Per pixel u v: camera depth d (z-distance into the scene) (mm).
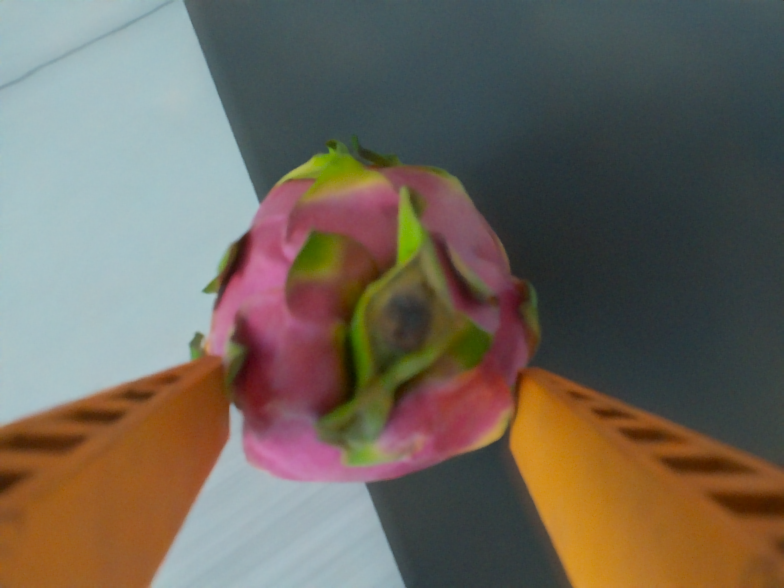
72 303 201
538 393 90
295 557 153
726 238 198
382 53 263
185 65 271
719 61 248
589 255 197
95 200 227
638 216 205
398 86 250
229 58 268
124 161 238
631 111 234
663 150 222
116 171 235
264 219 109
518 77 249
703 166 216
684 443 64
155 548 68
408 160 226
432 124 236
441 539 151
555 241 201
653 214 205
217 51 271
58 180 234
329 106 246
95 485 52
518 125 233
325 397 77
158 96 260
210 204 223
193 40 281
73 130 251
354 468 95
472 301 93
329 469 96
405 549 150
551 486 82
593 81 245
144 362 187
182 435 76
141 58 276
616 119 232
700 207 206
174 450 73
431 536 152
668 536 50
